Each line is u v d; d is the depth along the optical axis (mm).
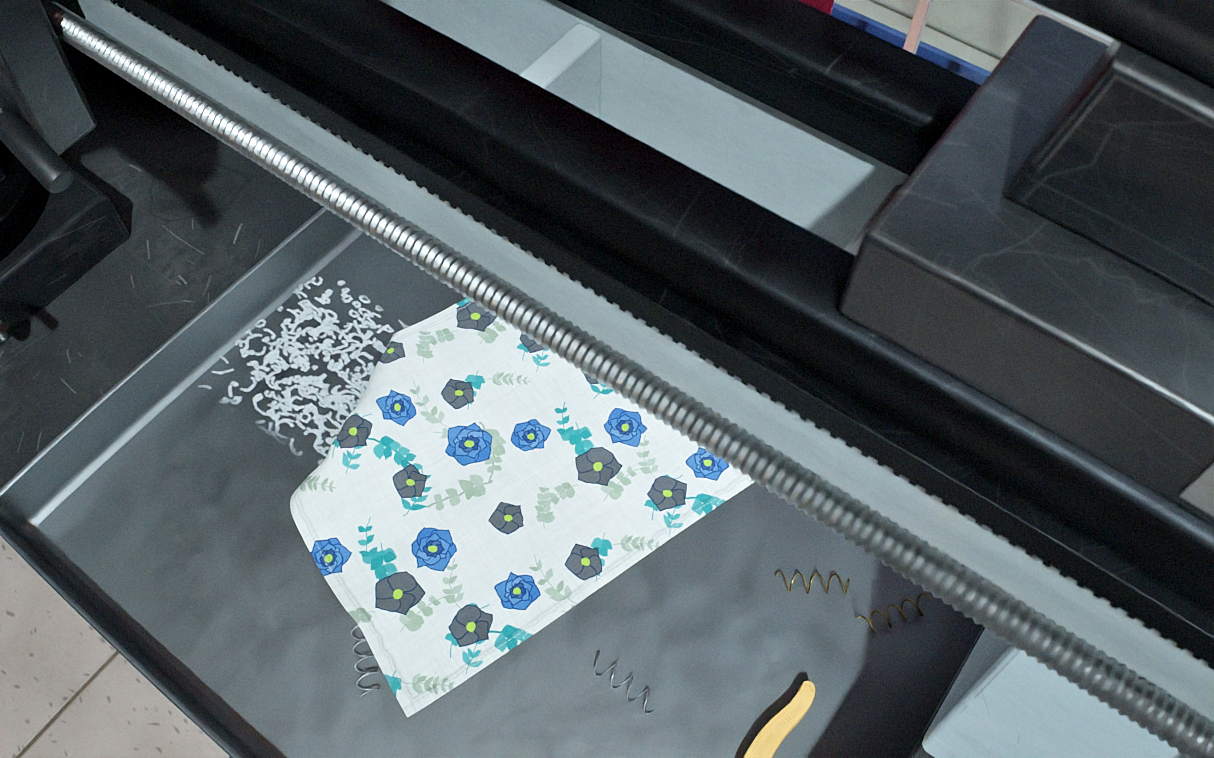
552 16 461
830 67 378
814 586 622
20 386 699
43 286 720
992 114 309
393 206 466
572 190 352
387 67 377
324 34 387
